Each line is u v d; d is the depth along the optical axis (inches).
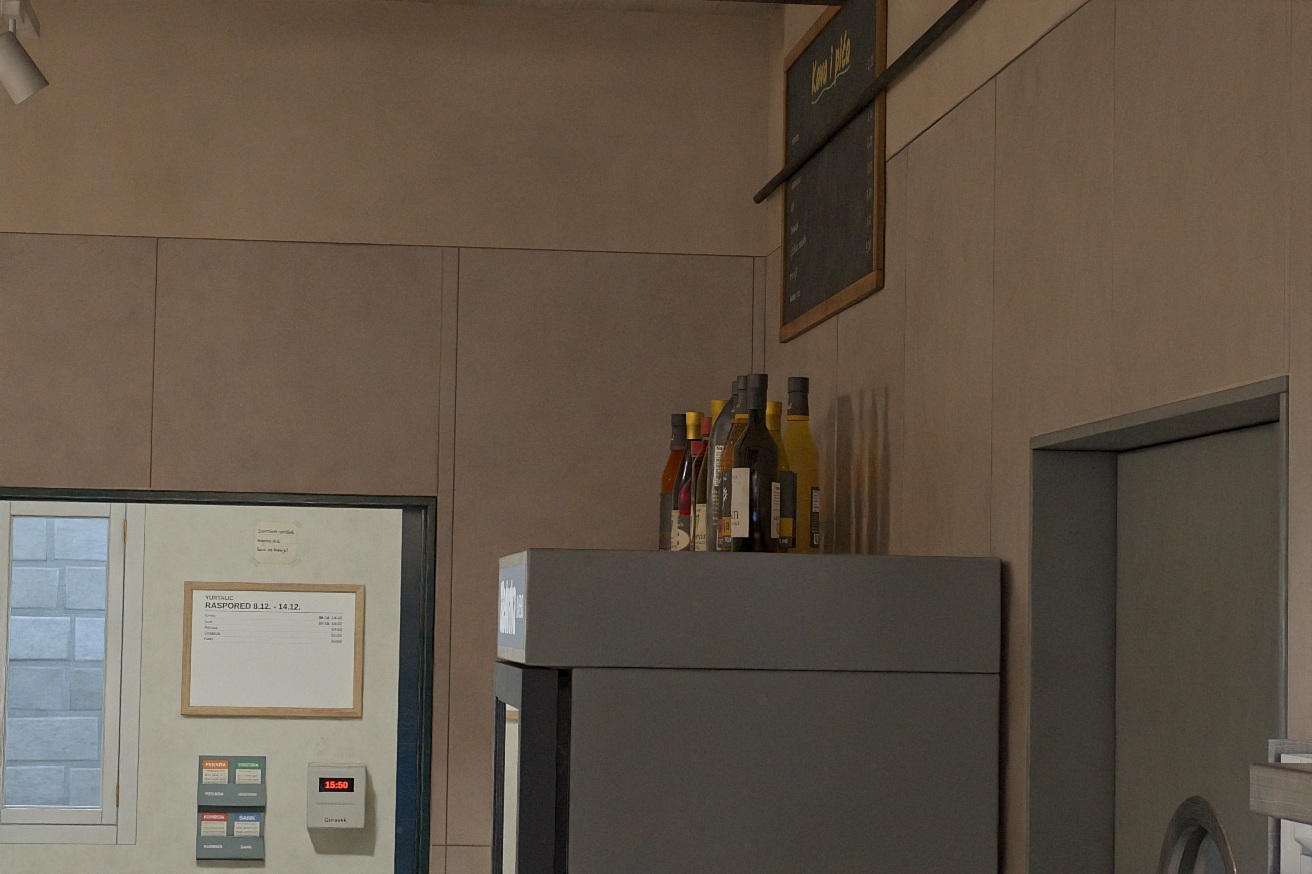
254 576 401.16
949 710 148.54
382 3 233.49
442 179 233.22
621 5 233.56
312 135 232.24
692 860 146.60
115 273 229.85
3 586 397.53
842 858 147.47
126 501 231.89
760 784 147.22
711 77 236.20
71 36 230.52
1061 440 139.18
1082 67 137.65
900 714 148.24
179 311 230.23
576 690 146.43
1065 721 144.34
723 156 235.93
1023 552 147.00
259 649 400.17
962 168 163.42
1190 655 132.11
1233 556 126.22
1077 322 137.42
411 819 236.10
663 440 234.07
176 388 229.85
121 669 399.36
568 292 233.90
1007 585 150.22
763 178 236.20
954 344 164.33
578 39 235.14
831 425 203.57
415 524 237.52
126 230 230.12
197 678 398.99
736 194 235.87
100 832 396.79
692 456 209.38
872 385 188.77
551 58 234.79
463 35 234.09
